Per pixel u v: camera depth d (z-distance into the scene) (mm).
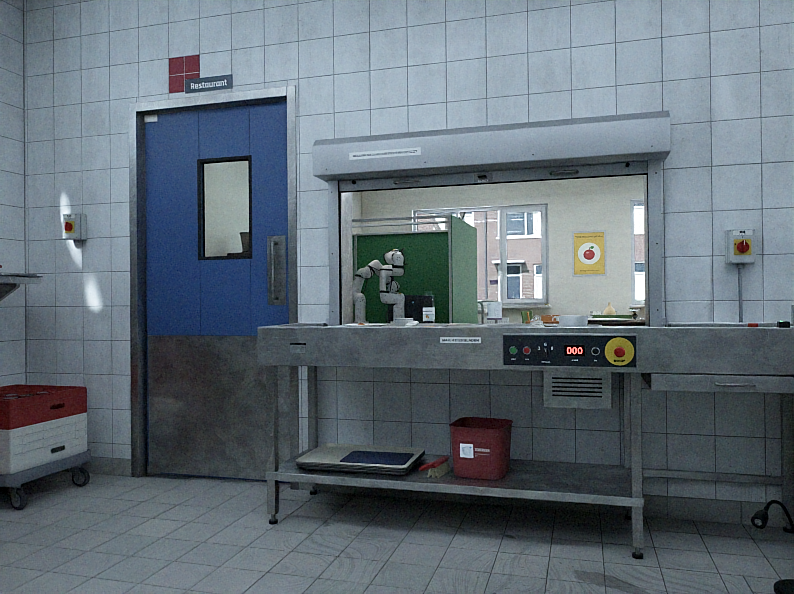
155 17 3633
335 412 3329
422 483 2671
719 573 2315
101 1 3734
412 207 9584
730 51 2823
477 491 2607
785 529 2707
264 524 2864
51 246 3828
